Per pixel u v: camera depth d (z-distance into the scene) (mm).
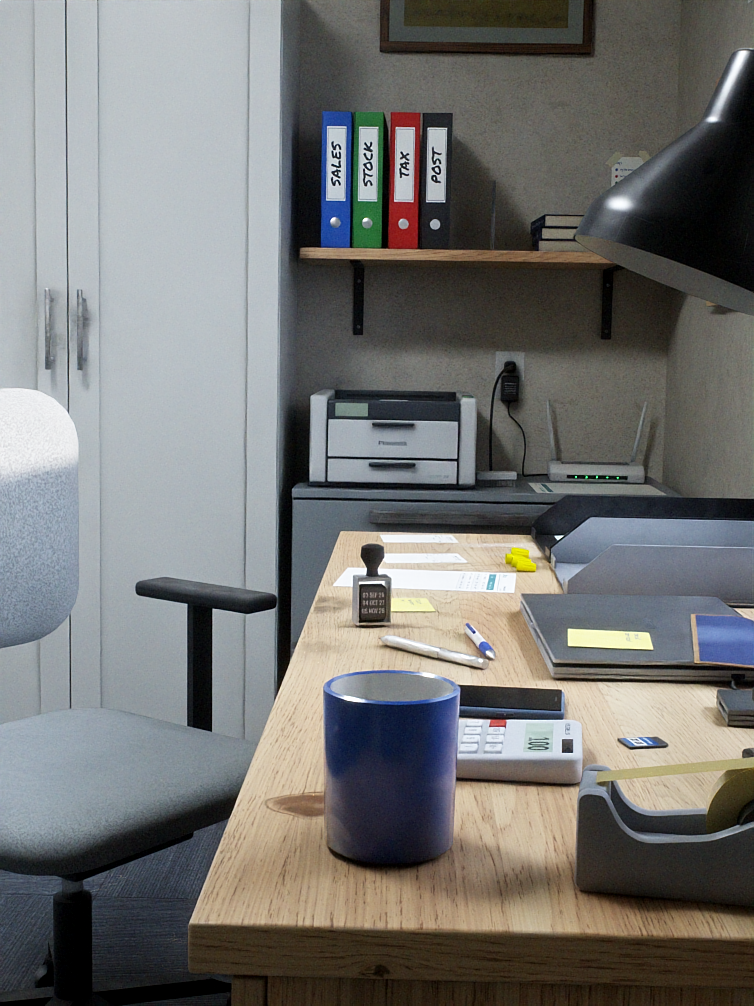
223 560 3142
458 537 2175
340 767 820
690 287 850
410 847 815
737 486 2726
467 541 2134
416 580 1781
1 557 2128
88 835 1725
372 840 814
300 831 874
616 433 3543
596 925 741
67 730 2125
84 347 3089
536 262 3204
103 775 1921
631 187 753
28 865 1704
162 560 3145
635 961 732
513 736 1027
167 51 3021
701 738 1095
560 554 1920
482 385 3538
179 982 2103
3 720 3196
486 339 3525
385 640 1395
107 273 3077
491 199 3486
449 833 835
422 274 3511
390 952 734
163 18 3014
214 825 3110
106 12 3015
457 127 3469
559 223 3213
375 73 3459
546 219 3211
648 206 734
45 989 2037
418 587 1732
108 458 3123
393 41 3429
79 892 2001
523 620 1542
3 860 1717
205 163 3046
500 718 1142
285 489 3308
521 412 3543
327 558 3127
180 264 3071
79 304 3035
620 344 3517
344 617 1541
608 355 3521
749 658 1272
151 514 3134
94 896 2707
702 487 3055
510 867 820
